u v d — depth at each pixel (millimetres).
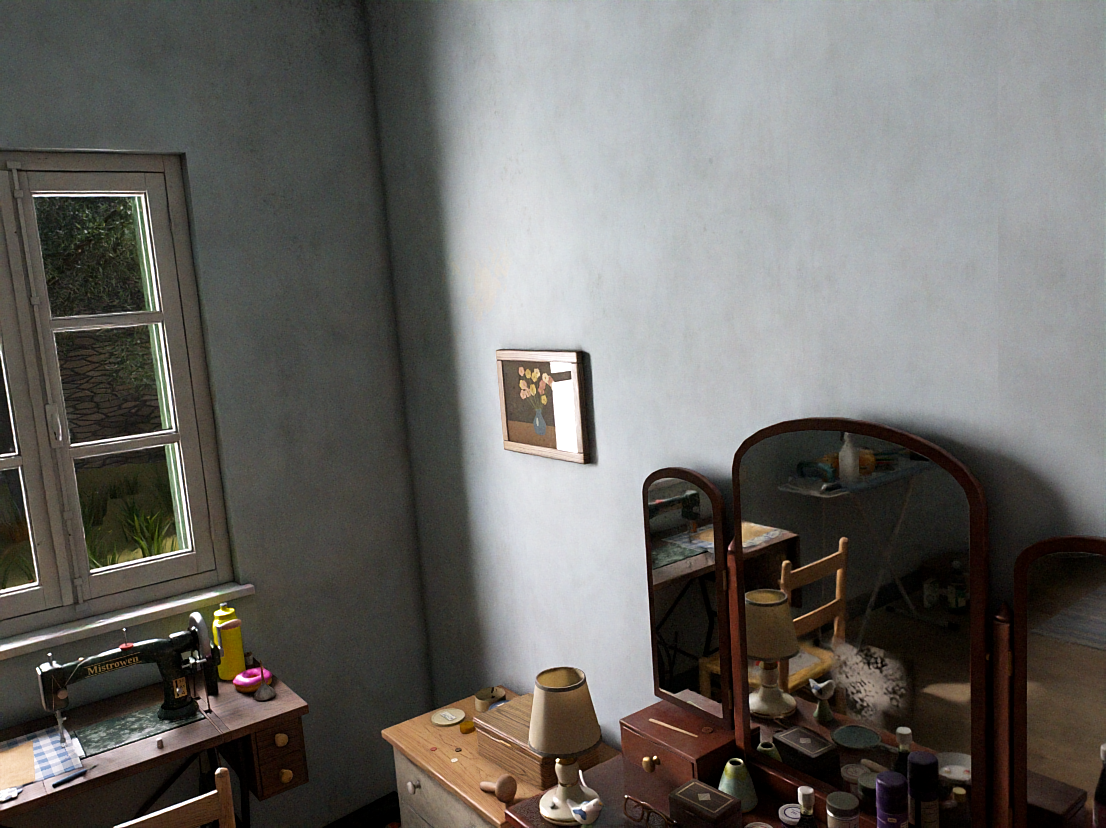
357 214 2868
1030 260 1329
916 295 1481
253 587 2719
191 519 2688
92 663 2241
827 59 1550
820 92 1570
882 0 1455
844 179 1557
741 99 1709
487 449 2628
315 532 2861
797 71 1602
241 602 2735
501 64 2302
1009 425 1389
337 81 2798
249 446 2716
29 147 2322
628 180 1989
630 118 1956
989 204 1365
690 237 1865
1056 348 1317
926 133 1428
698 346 1892
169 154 2576
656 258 1954
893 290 1513
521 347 2413
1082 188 1258
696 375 1909
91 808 2524
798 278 1664
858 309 1572
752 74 1681
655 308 1979
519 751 2191
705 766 1868
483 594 2769
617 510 2187
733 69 1714
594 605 2318
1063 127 1267
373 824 2753
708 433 1905
